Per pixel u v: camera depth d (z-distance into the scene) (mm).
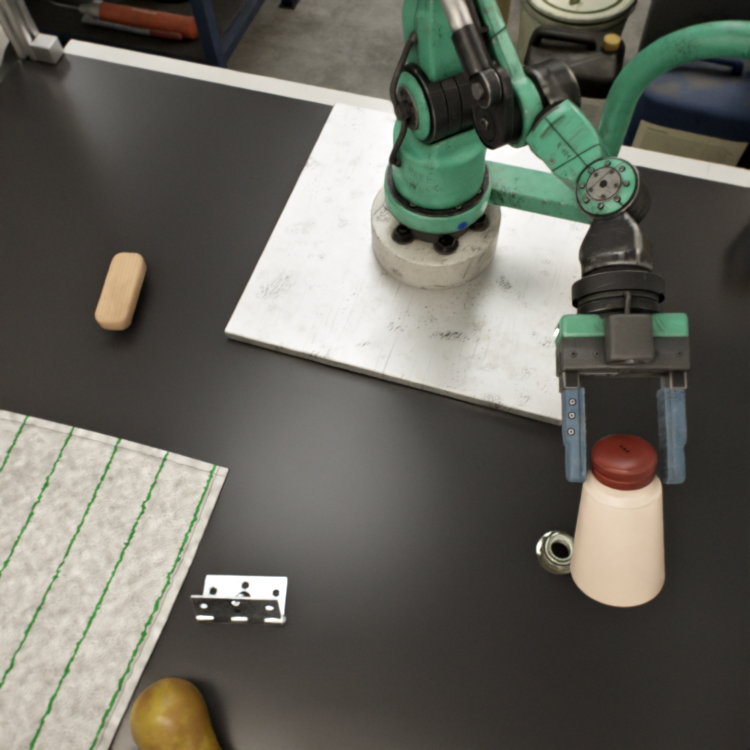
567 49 1787
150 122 981
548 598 665
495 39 512
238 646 655
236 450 747
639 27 2260
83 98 1008
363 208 872
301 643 654
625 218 468
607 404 755
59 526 711
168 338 815
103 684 640
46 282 859
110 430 763
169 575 684
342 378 782
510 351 771
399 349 777
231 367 794
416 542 694
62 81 1027
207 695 637
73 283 857
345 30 2307
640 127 1704
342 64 2231
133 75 1027
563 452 732
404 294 811
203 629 663
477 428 748
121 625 664
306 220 867
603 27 1902
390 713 624
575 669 635
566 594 666
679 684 626
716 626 647
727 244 847
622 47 1795
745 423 739
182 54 2023
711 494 705
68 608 673
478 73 485
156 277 856
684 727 610
